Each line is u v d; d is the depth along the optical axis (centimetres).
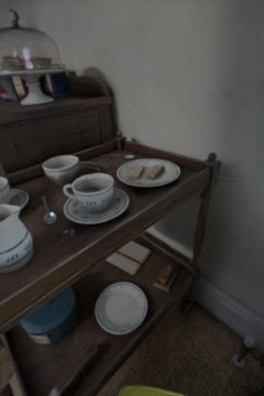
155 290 78.5
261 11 41.5
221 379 73.5
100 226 41.8
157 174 57.5
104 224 42.3
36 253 36.5
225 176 62.3
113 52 74.0
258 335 77.3
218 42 49.2
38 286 28.3
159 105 69.1
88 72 88.8
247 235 65.3
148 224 42.0
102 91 80.9
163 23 56.8
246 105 50.4
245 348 68.8
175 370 76.5
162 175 58.6
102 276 85.2
